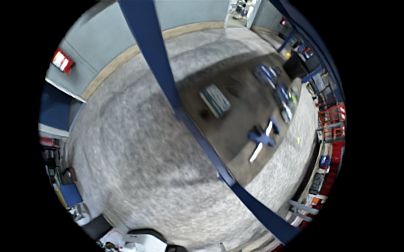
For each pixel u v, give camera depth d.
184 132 0.621
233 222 0.436
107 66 0.638
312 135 0.599
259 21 0.891
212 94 0.393
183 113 0.446
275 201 0.450
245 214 0.452
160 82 0.230
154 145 0.599
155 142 0.603
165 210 0.481
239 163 0.370
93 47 0.308
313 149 0.544
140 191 0.513
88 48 0.261
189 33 0.922
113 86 0.719
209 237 0.387
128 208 0.453
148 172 0.554
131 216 0.427
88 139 0.583
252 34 1.066
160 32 0.103
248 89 0.456
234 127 0.407
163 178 0.548
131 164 0.561
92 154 0.551
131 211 0.447
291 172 0.516
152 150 0.591
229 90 0.450
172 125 0.630
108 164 0.545
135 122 0.633
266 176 0.536
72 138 0.563
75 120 0.628
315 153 0.520
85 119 0.635
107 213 0.374
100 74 0.633
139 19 0.059
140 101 0.671
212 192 0.526
